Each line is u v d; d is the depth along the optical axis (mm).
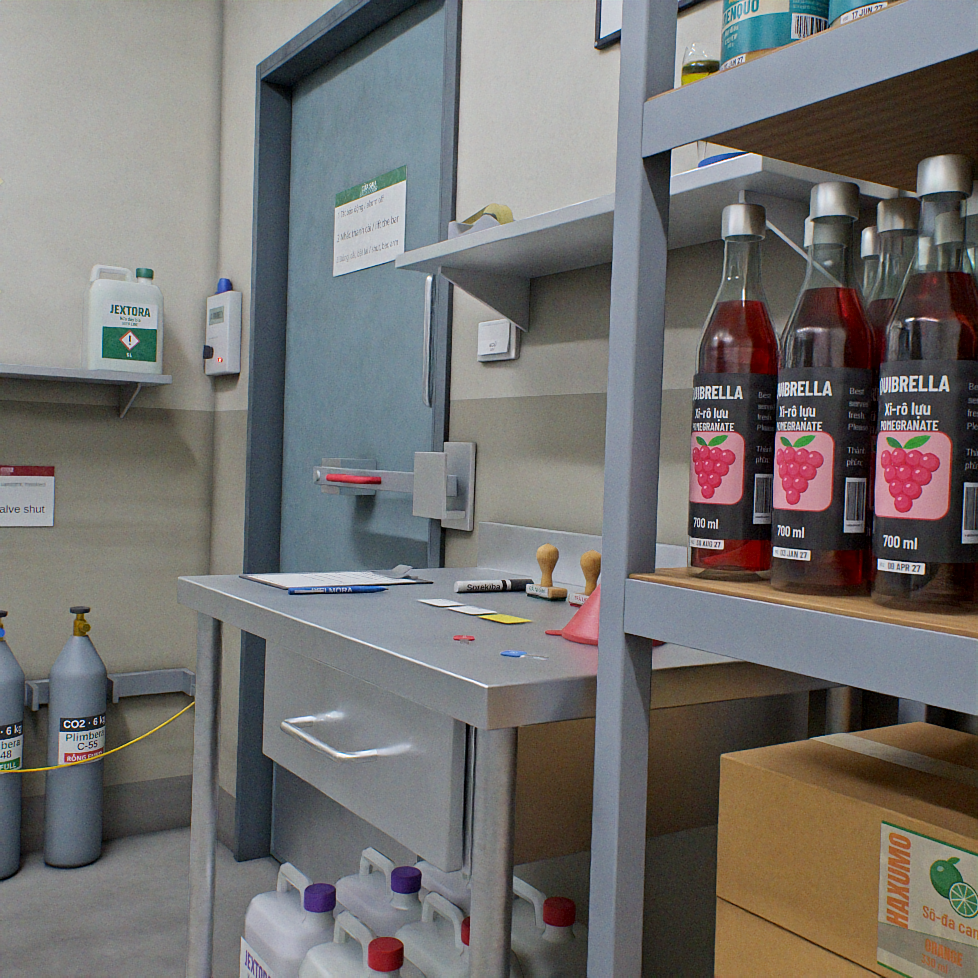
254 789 2962
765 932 918
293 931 1519
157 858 2959
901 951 809
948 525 742
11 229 2896
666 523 1577
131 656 3105
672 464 1569
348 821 2586
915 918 799
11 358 2907
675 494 1563
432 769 1040
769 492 908
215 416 3192
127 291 2889
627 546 942
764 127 964
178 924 2559
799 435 830
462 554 2042
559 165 1807
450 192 2074
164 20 3088
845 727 1241
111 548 3063
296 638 1288
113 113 3023
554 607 1458
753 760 941
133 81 3049
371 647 1128
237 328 3016
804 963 884
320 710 1253
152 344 2930
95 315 2854
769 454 906
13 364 2707
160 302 2944
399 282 2421
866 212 1298
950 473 741
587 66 1749
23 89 2900
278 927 1534
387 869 1658
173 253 3124
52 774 2867
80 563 3020
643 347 942
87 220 2997
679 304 1562
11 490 2916
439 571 1859
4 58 2874
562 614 1395
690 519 929
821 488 822
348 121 2647
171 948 2437
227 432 3106
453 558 2069
